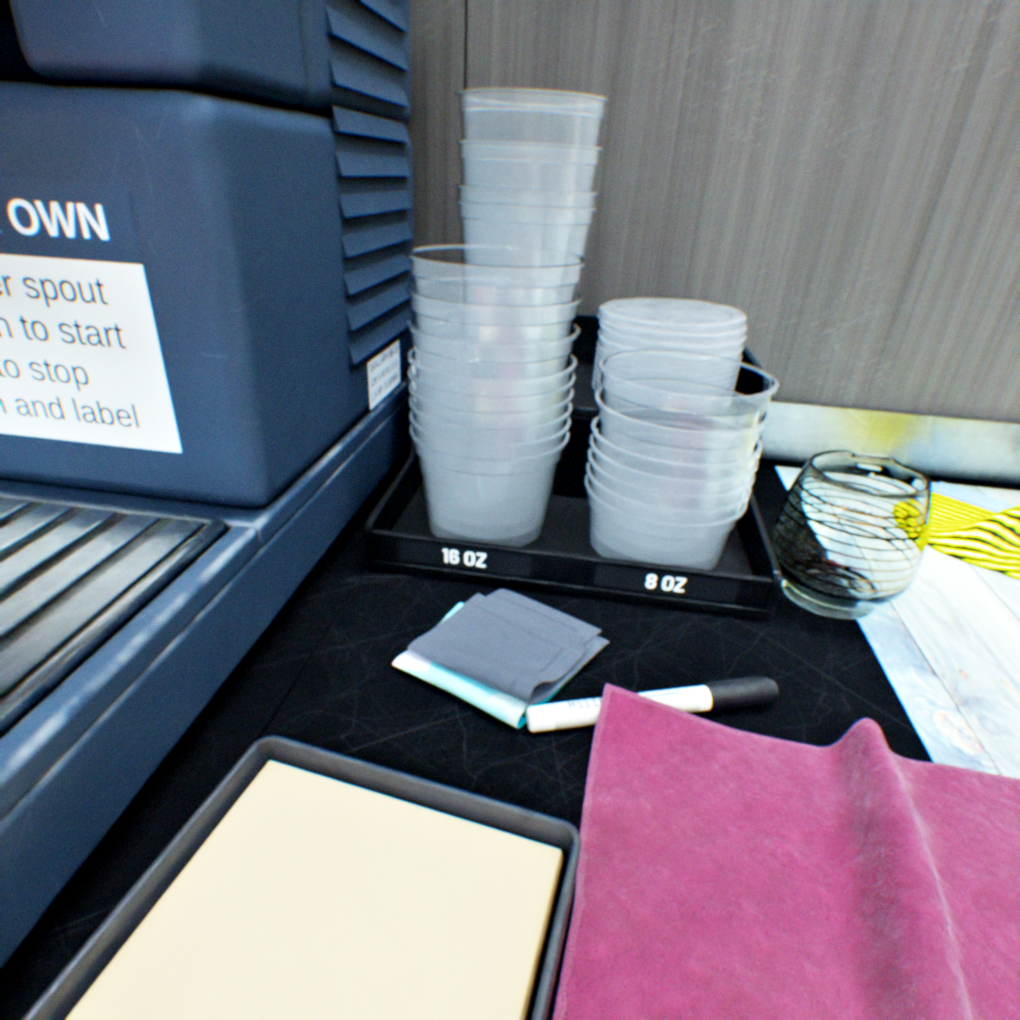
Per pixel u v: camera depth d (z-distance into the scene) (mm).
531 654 363
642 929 238
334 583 429
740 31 509
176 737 279
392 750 309
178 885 216
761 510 554
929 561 488
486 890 219
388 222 466
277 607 362
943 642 401
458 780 296
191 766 296
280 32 295
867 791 281
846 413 624
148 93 252
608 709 322
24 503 331
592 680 359
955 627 416
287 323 334
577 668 359
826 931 241
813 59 511
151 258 279
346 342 415
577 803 288
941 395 614
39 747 205
